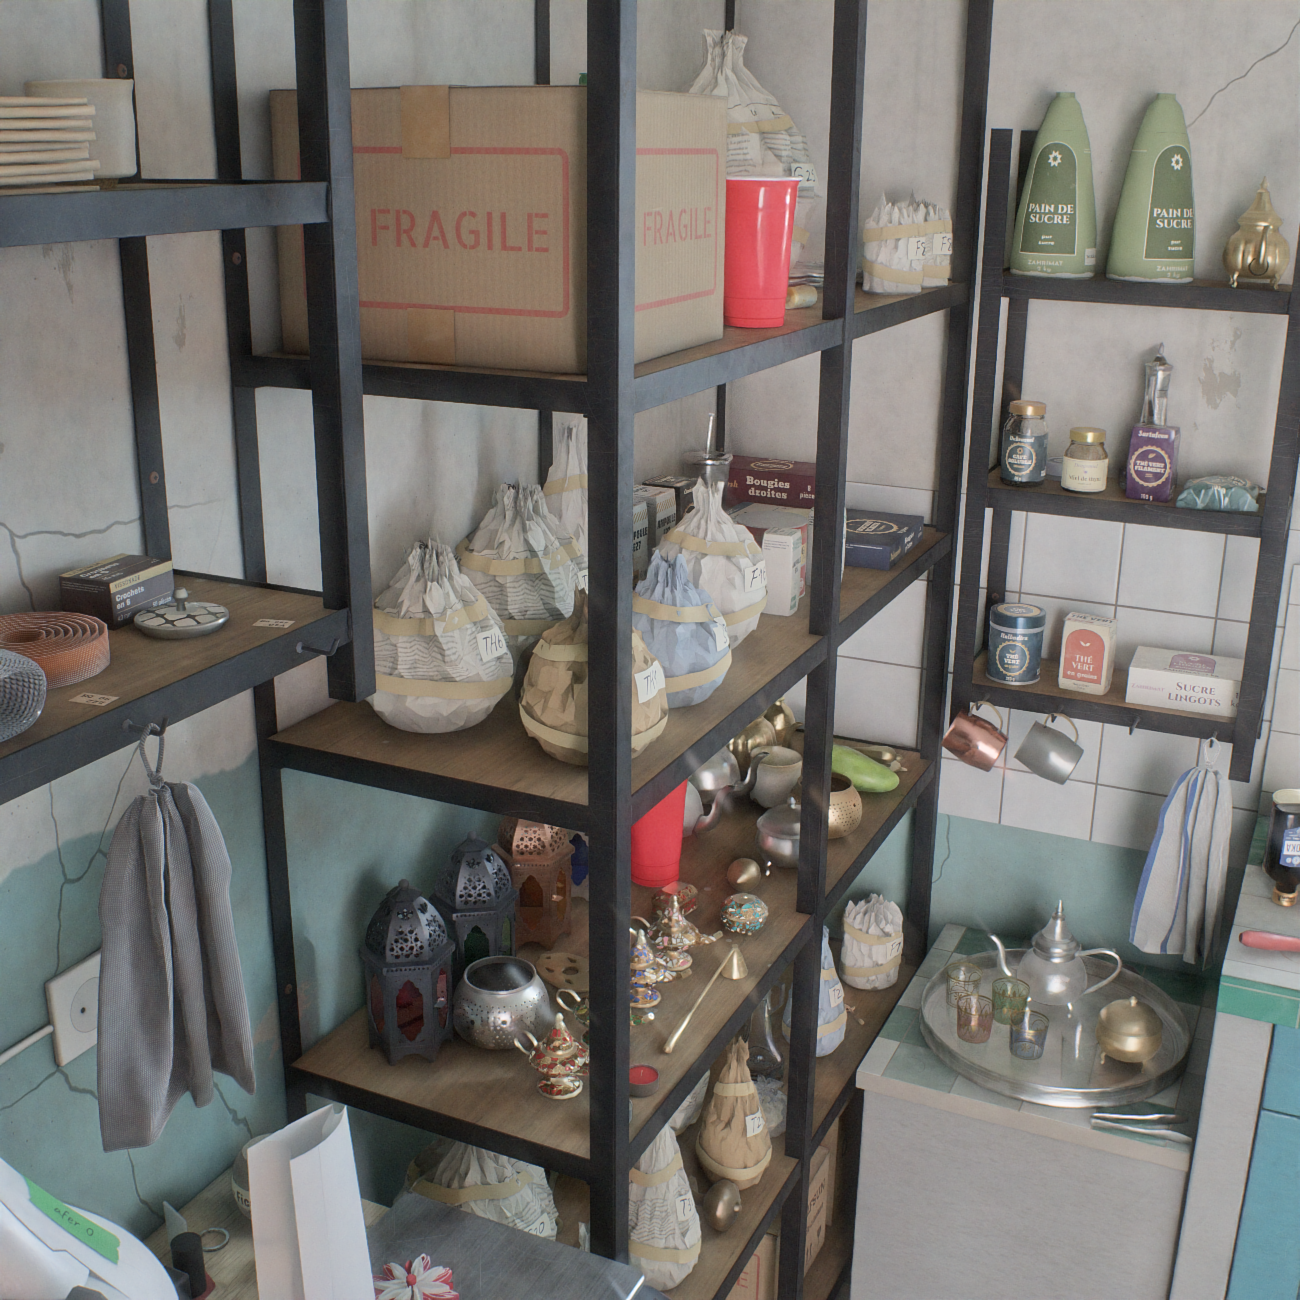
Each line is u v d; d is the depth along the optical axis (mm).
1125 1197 2106
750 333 1637
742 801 2345
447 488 1799
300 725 1581
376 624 1534
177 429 1374
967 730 2261
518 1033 1674
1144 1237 2110
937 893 2647
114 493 1315
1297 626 2257
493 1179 1762
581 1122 1572
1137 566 2347
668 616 1604
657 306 1419
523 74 1817
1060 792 2501
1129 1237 2121
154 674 1124
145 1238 1486
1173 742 2398
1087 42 2168
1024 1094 2148
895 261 2060
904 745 2597
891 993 2542
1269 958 1938
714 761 2272
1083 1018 2354
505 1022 1748
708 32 1893
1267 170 2114
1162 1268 2112
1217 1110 1979
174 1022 1128
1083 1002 2398
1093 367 2292
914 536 2295
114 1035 1070
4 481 1203
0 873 1256
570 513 1866
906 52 2279
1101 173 2210
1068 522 2373
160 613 1223
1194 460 2267
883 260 2064
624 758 1374
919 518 2324
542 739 1479
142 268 1298
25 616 1175
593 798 1383
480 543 1708
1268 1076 1944
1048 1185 2153
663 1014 1770
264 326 1462
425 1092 1618
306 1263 1152
